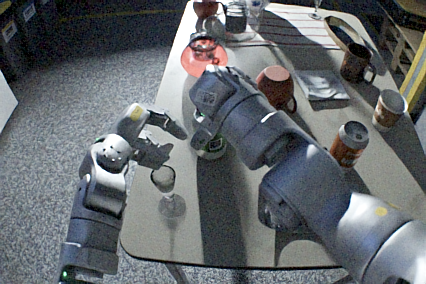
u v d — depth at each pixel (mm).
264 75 664
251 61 836
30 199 1356
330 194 239
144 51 2138
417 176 578
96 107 1773
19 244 1188
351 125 532
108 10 2657
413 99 1505
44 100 1839
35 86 1946
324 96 730
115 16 2554
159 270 1158
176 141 656
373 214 188
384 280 151
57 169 1481
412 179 574
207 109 313
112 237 291
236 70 358
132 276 1136
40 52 2250
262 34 931
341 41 906
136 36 2285
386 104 665
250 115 286
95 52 2169
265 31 944
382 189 564
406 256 146
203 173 603
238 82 305
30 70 2086
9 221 1263
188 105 725
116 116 1720
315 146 256
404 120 690
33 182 1424
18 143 1600
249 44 890
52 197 1371
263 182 268
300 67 820
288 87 658
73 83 1937
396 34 1880
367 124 681
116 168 345
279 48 880
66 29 2475
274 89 655
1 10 1578
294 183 244
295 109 665
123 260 1181
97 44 2245
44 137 1627
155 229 527
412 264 139
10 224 1253
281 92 657
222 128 305
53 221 1285
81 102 1808
